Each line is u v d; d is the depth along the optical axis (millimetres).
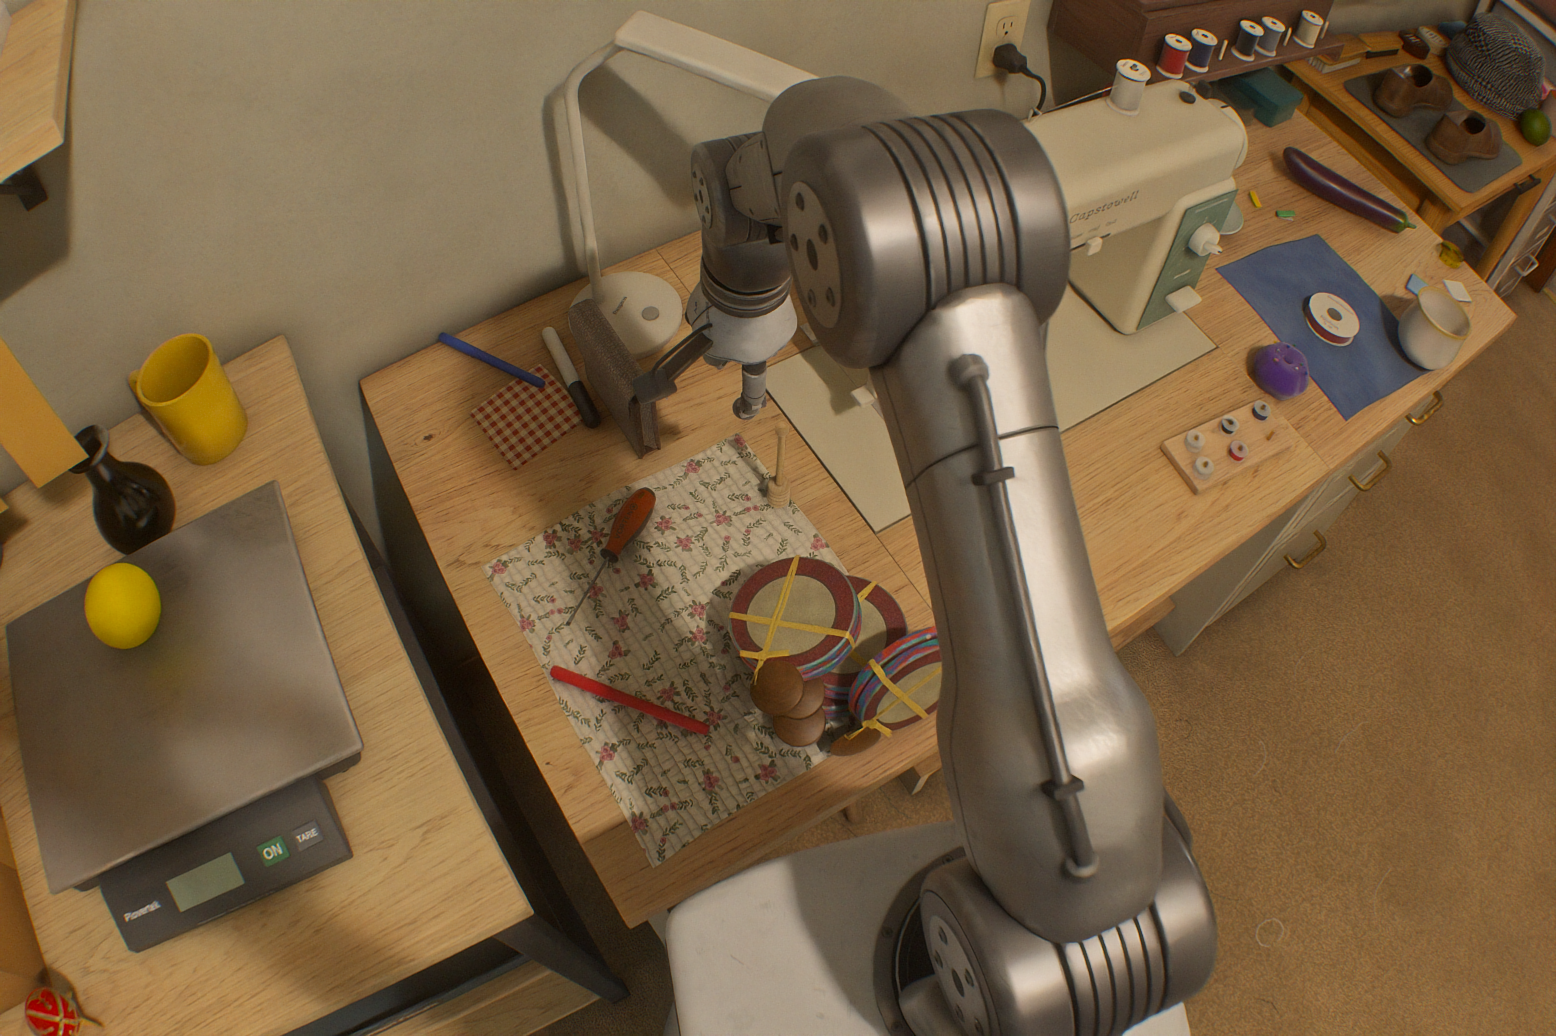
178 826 585
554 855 1471
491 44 767
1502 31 1328
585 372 991
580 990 1240
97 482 662
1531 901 1417
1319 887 1459
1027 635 331
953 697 370
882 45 1016
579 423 958
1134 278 972
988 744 343
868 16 970
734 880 513
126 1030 541
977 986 361
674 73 906
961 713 362
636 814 770
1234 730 1608
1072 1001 349
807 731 786
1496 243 1840
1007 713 341
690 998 478
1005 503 328
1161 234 908
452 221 901
